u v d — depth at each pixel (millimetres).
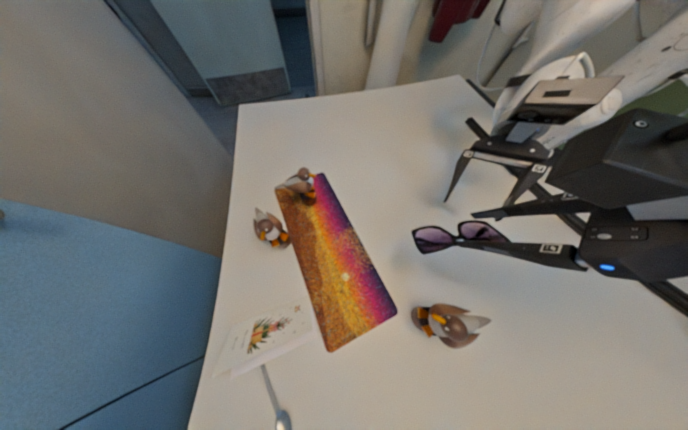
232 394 389
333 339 425
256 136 785
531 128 322
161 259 465
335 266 507
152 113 913
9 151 555
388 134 787
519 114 304
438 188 641
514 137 343
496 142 358
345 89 1239
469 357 415
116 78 812
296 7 3349
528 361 418
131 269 406
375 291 474
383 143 760
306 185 498
